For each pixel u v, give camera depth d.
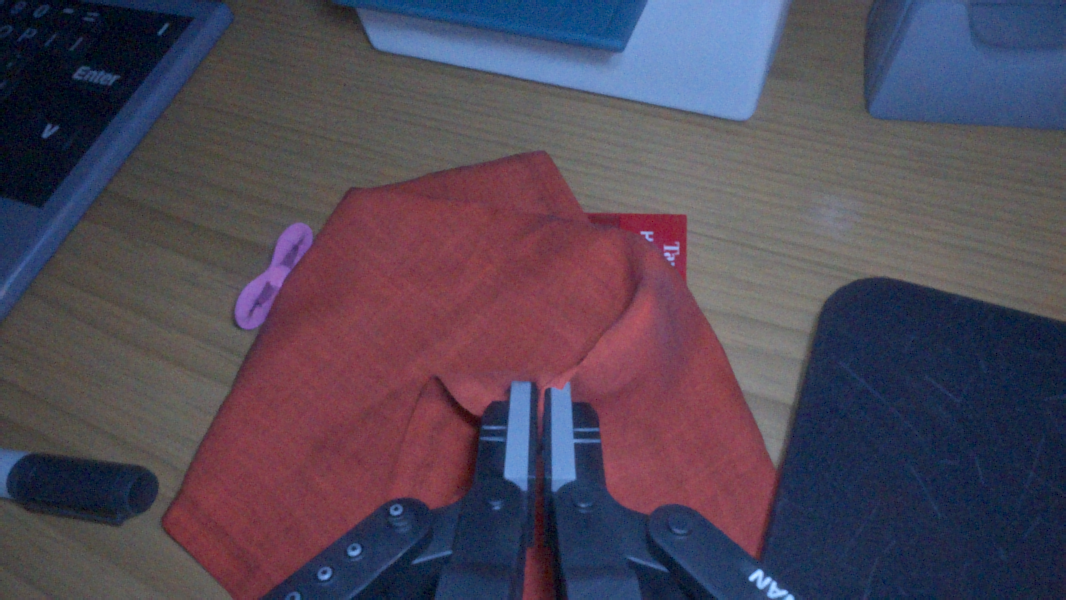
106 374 0.254
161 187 0.299
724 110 0.254
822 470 0.175
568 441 0.142
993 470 0.168
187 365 0.250
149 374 0.250
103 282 0.277
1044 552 0.158
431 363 0.221
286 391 0.222
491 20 0.202
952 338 0.186
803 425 0.181
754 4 0.209
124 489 0.211
